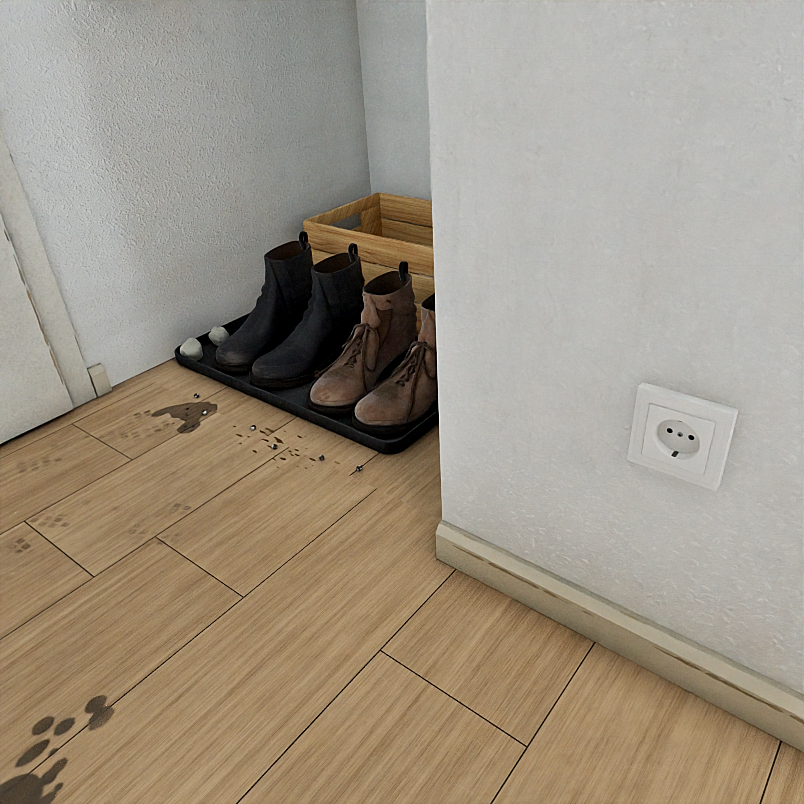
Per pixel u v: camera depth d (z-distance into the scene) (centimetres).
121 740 71.6
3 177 108.3
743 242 50.9
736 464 59.2
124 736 72.0
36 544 97.7
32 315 116.4
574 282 61.1
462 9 56.4
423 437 114.8
